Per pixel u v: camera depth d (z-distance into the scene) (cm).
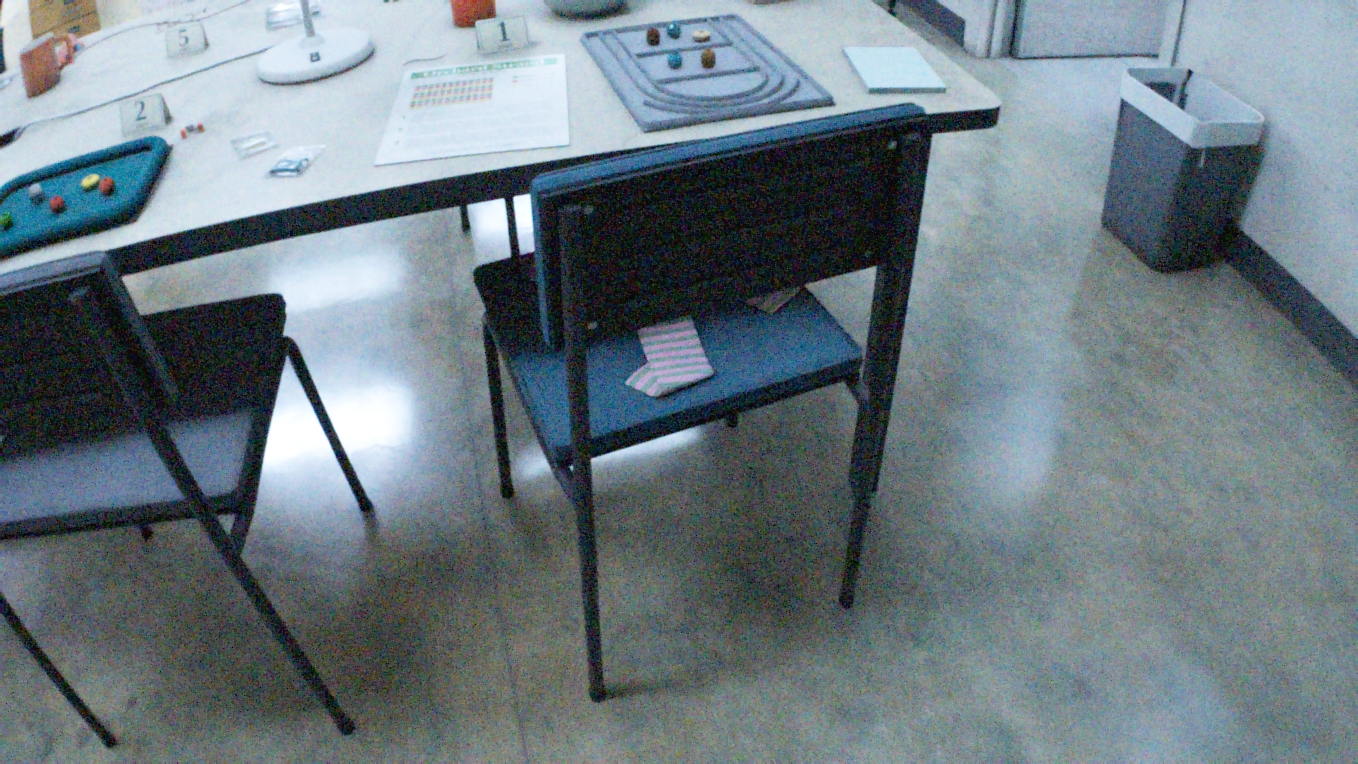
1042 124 274.6
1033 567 149.1
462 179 96.4
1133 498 159.8
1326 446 168.3
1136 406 178.1
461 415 178.0
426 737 127.4
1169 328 197.3
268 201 93.6
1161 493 160.5
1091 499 159.9
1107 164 255.9
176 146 106.2
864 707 131.0
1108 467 165.7
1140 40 321.0
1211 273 214.4
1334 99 168.9
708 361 115.1
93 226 90.3
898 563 150.6
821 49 121.8
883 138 88.4
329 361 190.8
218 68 126.5
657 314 93.7
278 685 132.8
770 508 159.9
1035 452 169.0
